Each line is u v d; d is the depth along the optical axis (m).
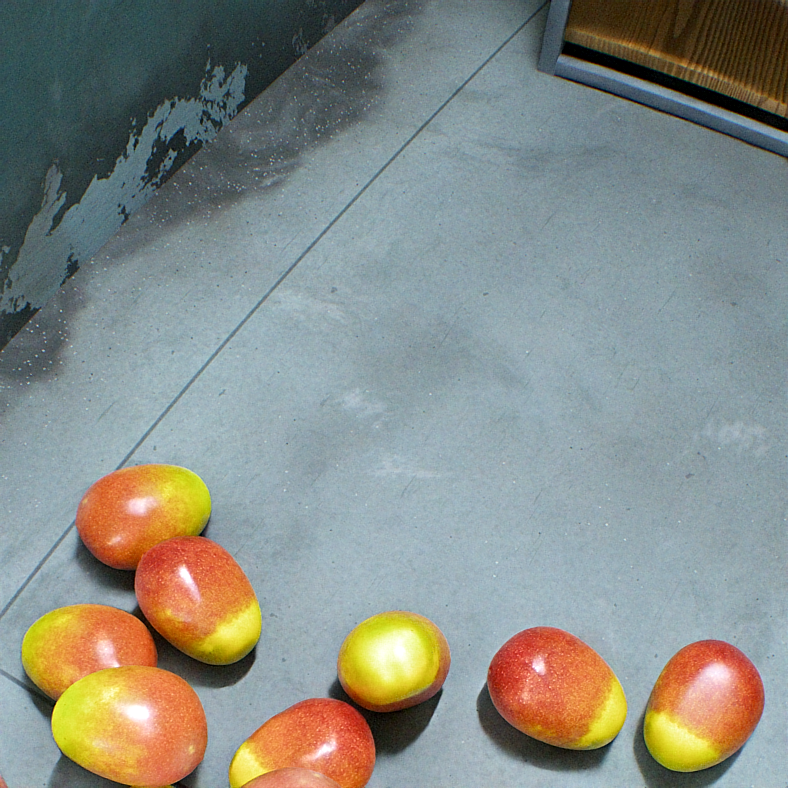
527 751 0.987
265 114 1.235
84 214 1.094
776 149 1.244
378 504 1.060
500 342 1.129
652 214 1.202
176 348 1.114
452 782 0.976
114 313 1.128
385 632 0.887
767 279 1.179
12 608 1.016
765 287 1.174
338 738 0.893
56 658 0.921
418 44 1.290
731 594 1.044
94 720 0.850
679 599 1.040
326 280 1.149
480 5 1.325
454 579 1.038
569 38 1.239
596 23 1.232
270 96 1.247
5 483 1.058
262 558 1.038
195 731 0.877
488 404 1.102
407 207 1.189
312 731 0.897
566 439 1.092
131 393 1.094
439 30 1.302
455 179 1.207
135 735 0.851
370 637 0.891
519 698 0.924
